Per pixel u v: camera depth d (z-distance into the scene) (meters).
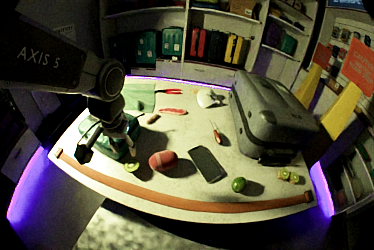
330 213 0.445
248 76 0.553
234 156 0.452
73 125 0.463
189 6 1.216
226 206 0.301
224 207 0.298
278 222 0.584
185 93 0.771
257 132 0.357
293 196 0.305
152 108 0.623
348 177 0.409
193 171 0.394
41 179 0.507
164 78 1.985
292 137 0.332
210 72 1.813
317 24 0.967
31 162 0.526
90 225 0.262
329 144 0.399
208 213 0.289
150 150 0.438
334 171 0.681
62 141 0.377
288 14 1.124
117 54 1.786
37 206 0.300
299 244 0.362
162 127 0.533
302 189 0.321
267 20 1.335
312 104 1.165
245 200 0.319
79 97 1.521
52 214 0.352
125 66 1.957
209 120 0.599
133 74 1.990
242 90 0.507
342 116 0.313
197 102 0.706
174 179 0.366
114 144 0.255
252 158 0.448
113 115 0.159
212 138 0.514
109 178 0.323
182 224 0.625
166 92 0.741
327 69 0.975
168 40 1.630
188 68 1.818
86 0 0.968
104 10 1.209
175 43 1.659
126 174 0.351
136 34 1.564
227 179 0.378
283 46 1.358
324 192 0.675
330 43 0.825
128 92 0.725
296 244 0.375
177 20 1.634
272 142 0.356
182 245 0.290
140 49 1.738
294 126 0.304
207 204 0.307
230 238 0.545
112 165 0.364
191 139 0.500
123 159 0.391
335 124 0.359
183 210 0.292
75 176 0.290
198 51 1.665
